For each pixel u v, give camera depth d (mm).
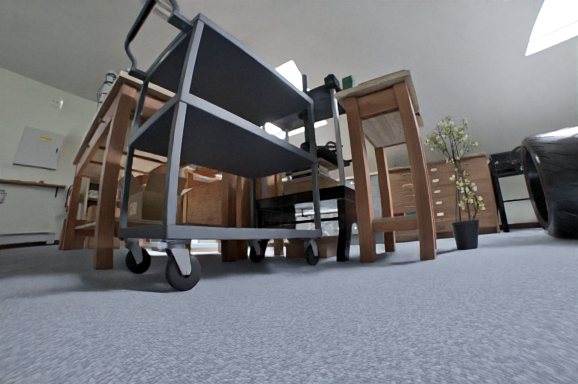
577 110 2020
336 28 2225
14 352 222
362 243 1044
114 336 235
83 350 206
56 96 2918
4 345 240
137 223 909
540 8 1619
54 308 330
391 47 2196
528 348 186
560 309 264
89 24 2057
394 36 2096
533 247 804
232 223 1364
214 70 885
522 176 2465
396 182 2663
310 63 2632
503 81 2007
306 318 345
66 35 2169
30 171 2616
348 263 1047
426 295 393
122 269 789
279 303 440
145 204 1089
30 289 463
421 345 210
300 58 2617
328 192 1276
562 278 393
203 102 613
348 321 317
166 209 493
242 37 2561
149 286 541
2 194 2441
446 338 214
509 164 1999
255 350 234
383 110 1096
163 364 187
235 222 1385
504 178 2589
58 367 186
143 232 557
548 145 1008
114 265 882
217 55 800
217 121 680
